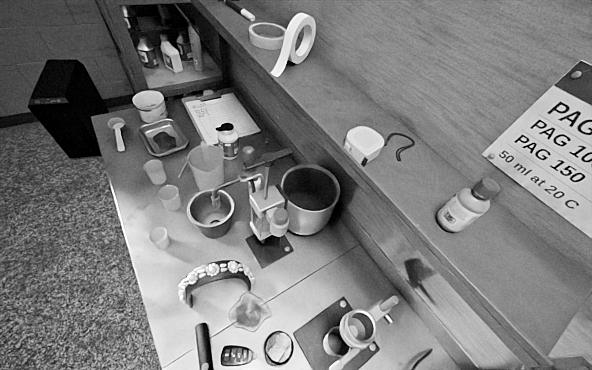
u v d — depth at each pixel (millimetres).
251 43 635
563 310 316
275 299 654
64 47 1864
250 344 587
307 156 872
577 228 344
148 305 607
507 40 334
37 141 1962
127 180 810
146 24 1502
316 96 529
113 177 809
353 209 757
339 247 768
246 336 595
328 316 638
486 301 299
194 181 842
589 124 301
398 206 365
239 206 808
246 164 427
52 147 1947
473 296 312
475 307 314
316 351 589
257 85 1000
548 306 317
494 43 346
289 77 561
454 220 343
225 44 1147
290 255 731
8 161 1823
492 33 344
